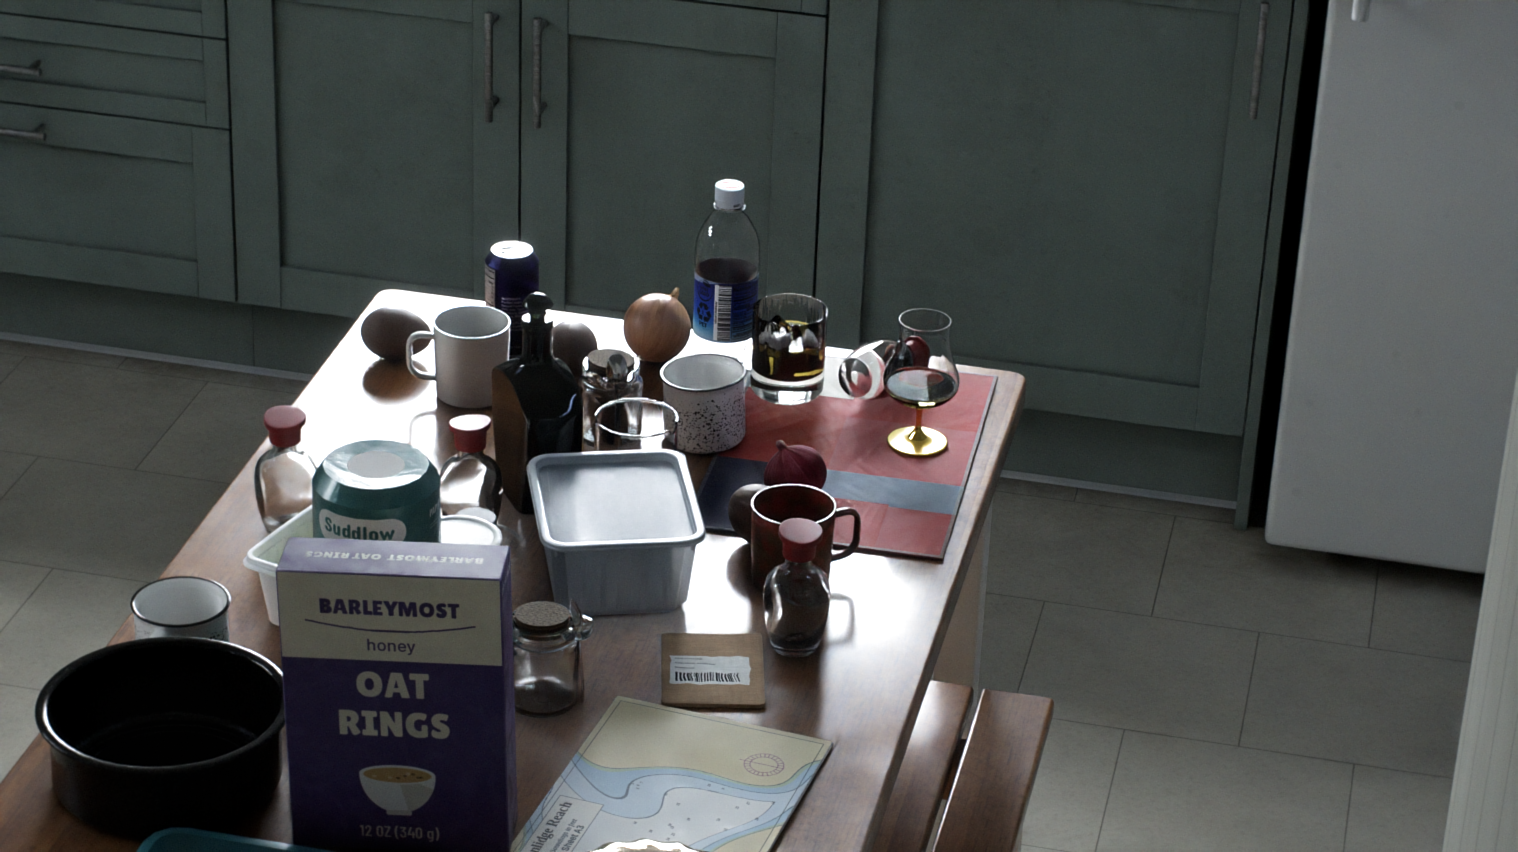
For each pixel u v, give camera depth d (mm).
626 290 5088
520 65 4960
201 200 5171
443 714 2859
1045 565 4916
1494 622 1536
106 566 4813
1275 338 5163
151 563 4825
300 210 5150
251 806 2955
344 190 5118
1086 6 4730
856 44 4822
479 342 3628
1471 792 1536
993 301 4962
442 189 5080
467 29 4954
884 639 3274
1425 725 4569
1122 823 4334
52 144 5185
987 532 3836
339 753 2884
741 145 4940
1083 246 4892
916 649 3260
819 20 4818
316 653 2840
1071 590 4855
